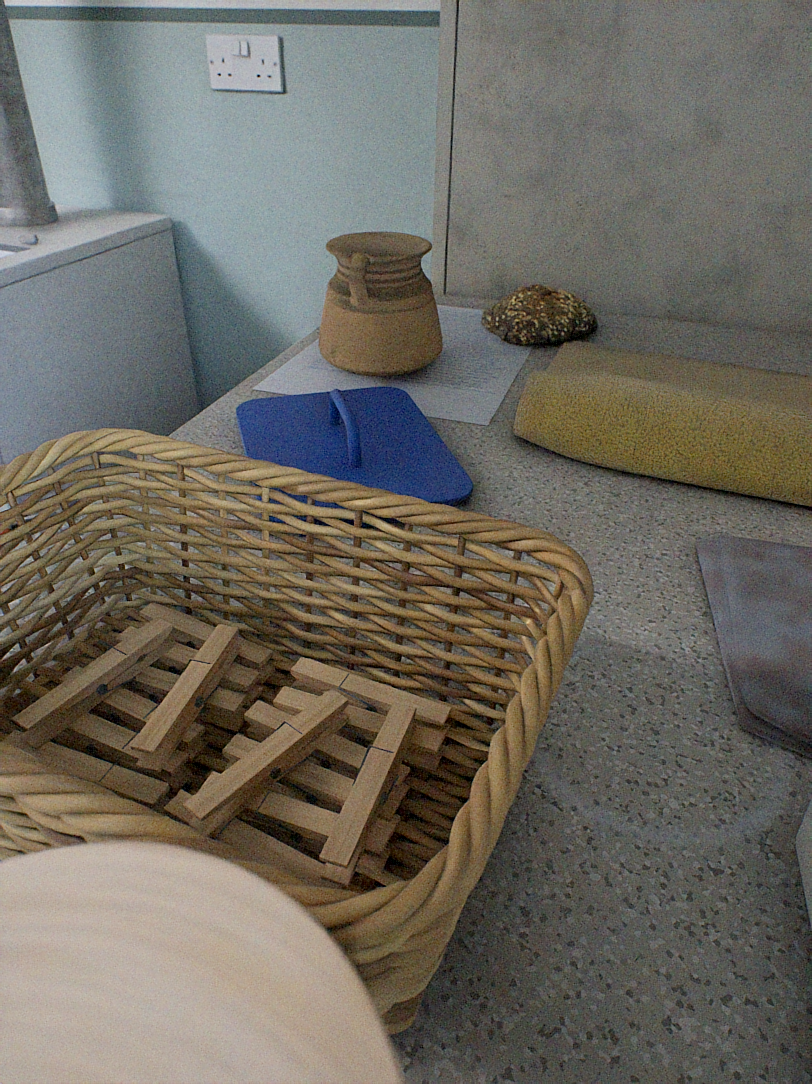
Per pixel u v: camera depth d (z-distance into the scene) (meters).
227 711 0.317
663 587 0.427
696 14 0.705
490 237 0.870
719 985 0.247
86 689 0.309
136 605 0.395
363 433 0.554
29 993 0.109
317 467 0.510
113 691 0.322
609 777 0.316
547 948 0.256
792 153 0.738
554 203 0.829
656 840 0.291
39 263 1.255
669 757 0.325
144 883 0.124
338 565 0.333
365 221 1.456
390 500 0.308
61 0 1.416
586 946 0.257
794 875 0.280
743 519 0.489
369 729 0.308
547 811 0.302
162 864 0.127
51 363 1.325
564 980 0.247
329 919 0.162
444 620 0.321
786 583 0.418
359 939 0.162
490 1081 0.223
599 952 0.255
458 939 0.258
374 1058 0.103
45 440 1.346
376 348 0.638
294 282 1.571
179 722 0.298
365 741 0.311
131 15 1.391
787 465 0.498
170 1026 0.106
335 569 0.337
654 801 0.306
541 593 0.292
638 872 0.280
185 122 1.464
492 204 0.850
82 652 0.366
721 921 0.265
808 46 0.691
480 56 0.778
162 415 1.666
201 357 1.744
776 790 0.312
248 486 0.341
